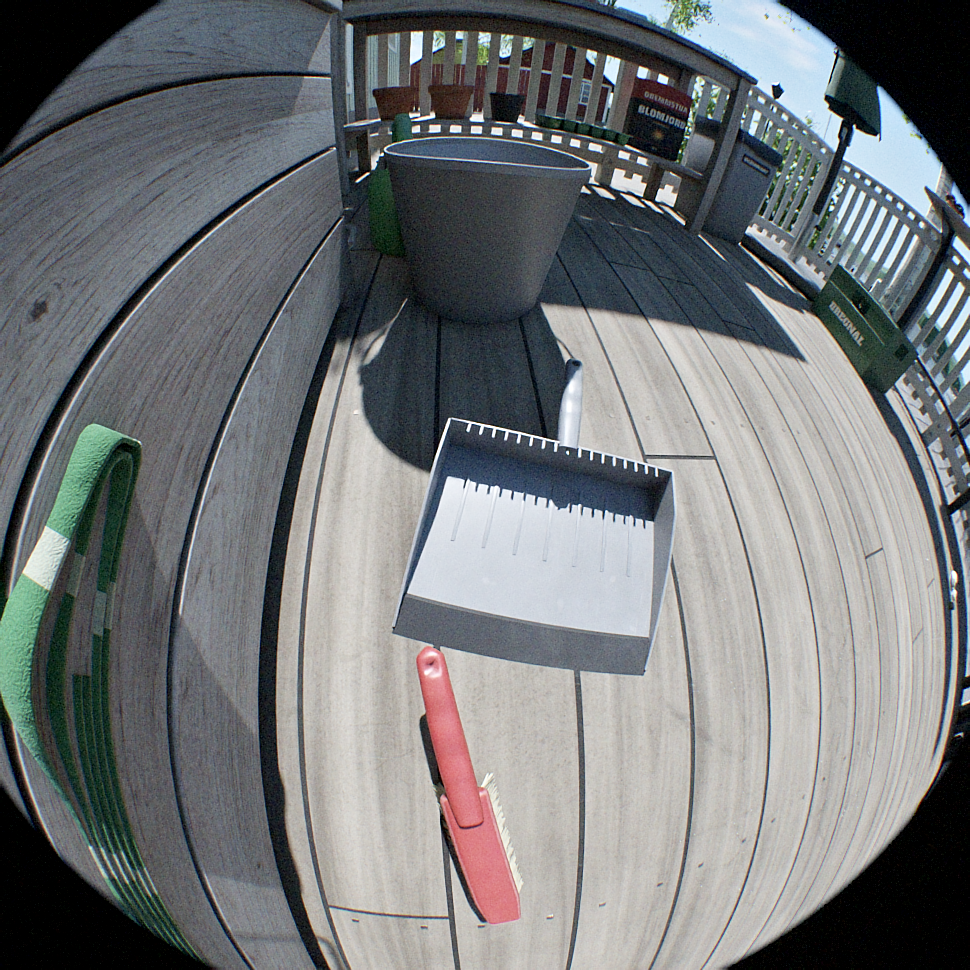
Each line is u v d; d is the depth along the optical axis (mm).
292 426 327
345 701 249
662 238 845
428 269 430
